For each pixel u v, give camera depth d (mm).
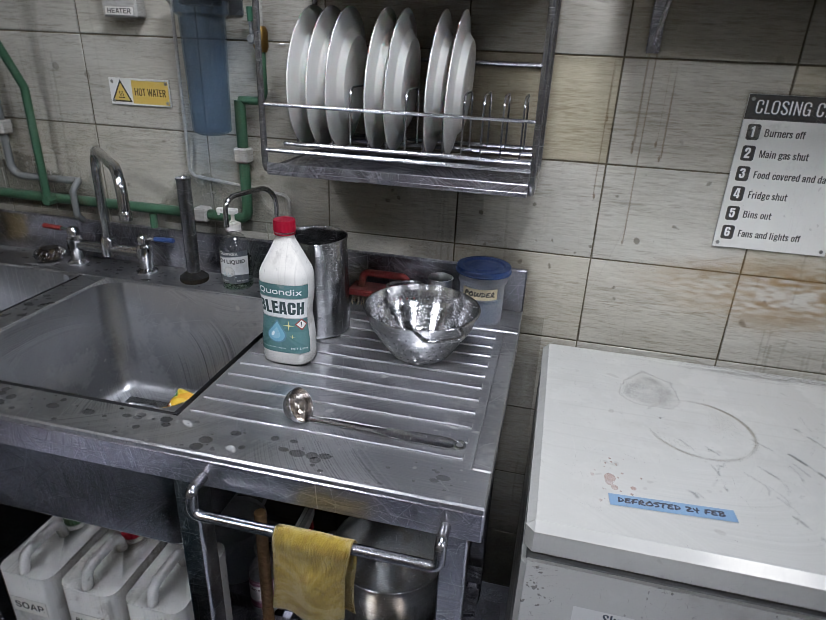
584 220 1286
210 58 1342
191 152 1442
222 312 1411
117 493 1053
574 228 1297
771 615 773
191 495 842
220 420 945
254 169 1421
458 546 846
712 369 1214
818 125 1114
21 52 1446
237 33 1306
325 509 846
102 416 934
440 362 1145
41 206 1604
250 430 916
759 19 1077
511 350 1191
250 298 1381
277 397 1012
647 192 1234
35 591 1244
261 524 838
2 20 1425
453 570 866
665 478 896
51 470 1071
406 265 1386
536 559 835
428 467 852
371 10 1224
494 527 1664
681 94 1151
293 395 961
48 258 1520
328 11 1087
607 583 815
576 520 809
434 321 1224
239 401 989
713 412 1068
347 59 1075
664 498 856
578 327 1384
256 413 967
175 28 1314
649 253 1280
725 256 1246
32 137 1452
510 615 1026
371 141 1130
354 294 1350
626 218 1264
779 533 802
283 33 1283
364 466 849
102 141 1488
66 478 1070
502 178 1127
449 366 1133
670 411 1065
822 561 760
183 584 1230
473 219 1342
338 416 961
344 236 1213
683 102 1156
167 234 1507
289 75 1059
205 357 1474
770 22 1074
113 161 1203
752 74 1111
